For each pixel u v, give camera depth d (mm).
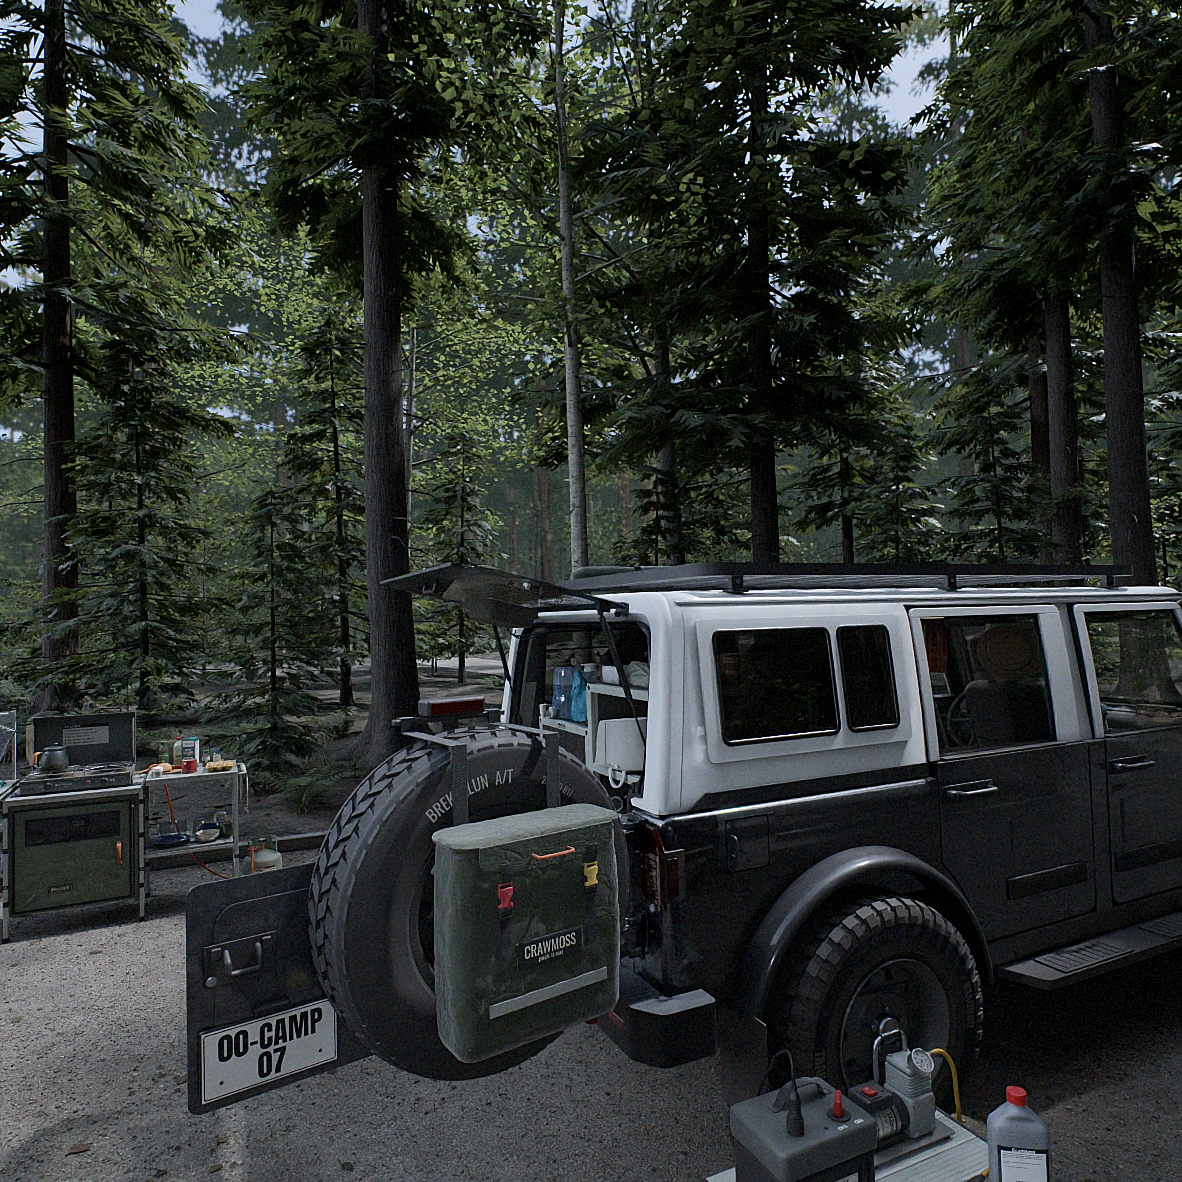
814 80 11067
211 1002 1792
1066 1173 2451
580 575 3908
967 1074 2614
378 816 1740
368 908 1695
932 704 2899
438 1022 1700
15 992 3883
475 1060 1627
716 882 2419
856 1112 1682
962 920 2817
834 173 10966
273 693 8183
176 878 5597
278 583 8093
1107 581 3558
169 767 5024
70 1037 3437
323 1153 2637
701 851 2401
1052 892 3060
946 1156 1844
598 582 3322
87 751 5095
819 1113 1682
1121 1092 2851
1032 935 3005
